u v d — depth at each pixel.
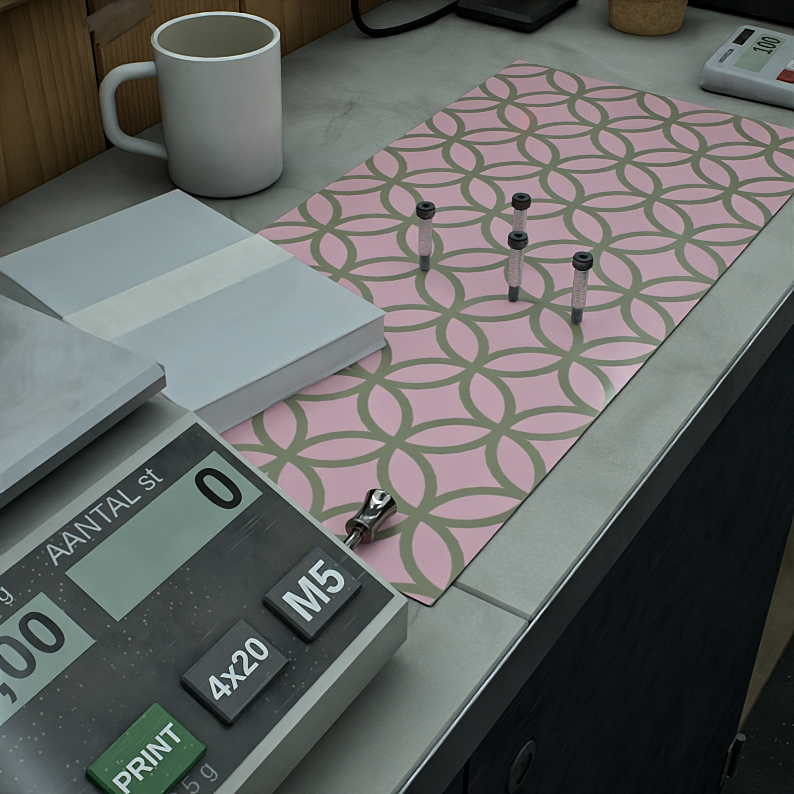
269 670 0.458
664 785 1.048
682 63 1.013
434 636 0.532
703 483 0.785
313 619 0.477
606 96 0.959
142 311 0.681
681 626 0.880
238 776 0.434
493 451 0.626
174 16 0.899
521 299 0.735
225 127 0.796
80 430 0.477
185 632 0.459
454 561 0.566
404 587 0.553
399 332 0.708
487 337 0.705
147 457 0.498
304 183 0.848
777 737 1.603
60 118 0.841
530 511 0.594
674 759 1.046
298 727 0.456
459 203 0.826
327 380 0.672
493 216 0.812
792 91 0.937
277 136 0.828
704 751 1.172
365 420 0.645
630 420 0.649
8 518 0.467
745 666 1.208
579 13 1.097
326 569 0.492
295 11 1.014
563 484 0.609
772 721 1.622
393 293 0.739
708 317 0.724
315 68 1.000
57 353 0.511
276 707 0.454
